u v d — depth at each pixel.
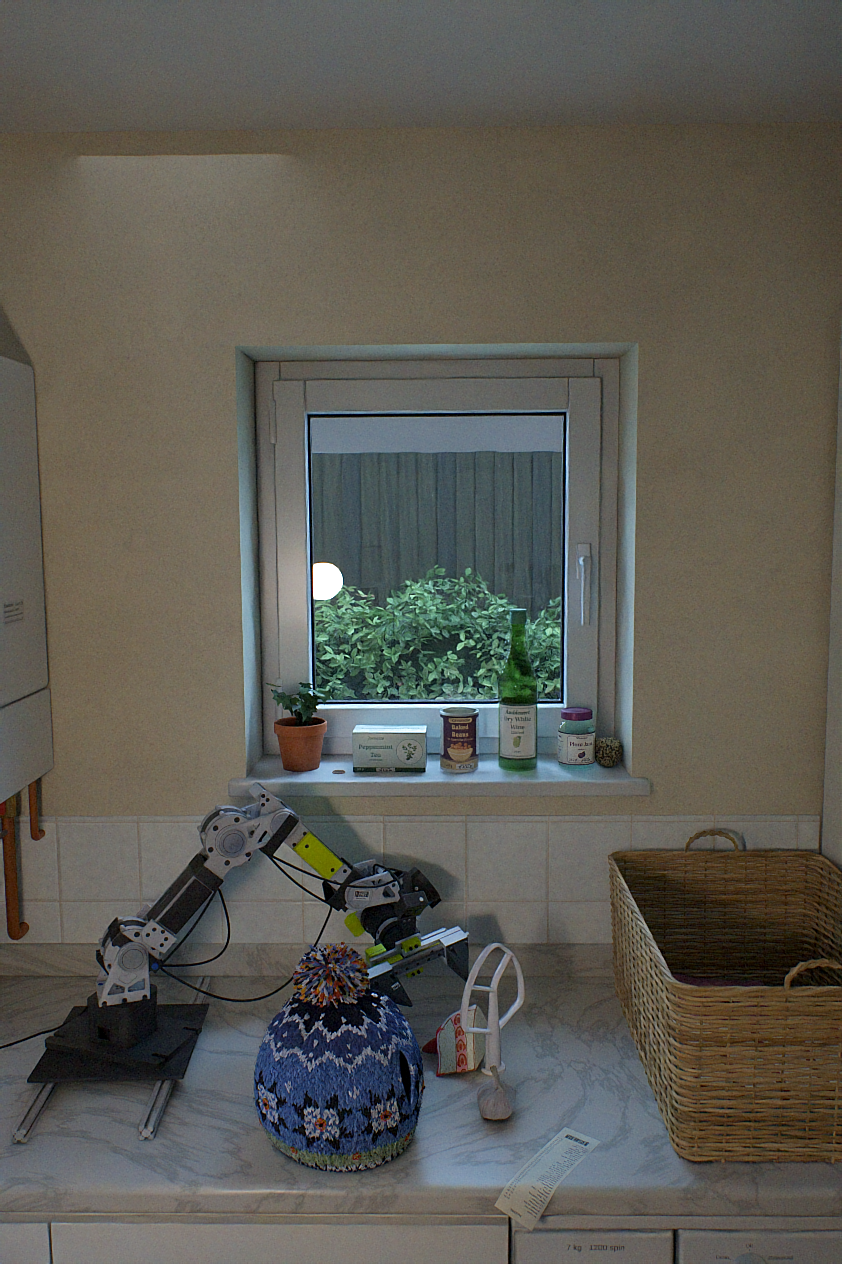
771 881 1.889
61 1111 1.488
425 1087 1.544
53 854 1.907
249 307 1.800
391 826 1.890
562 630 2.048
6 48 1.453
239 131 1.767
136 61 1.498
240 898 1.911
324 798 1.895
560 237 1.778
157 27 1.393
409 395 1.967
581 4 1.338
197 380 1.815
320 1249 1.351
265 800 1.651
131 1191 1.321
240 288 1.796
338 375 1.987
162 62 1.502
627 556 1.908
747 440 1.810
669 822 1.880
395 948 1.683
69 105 1.658
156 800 1.901
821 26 1.404
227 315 1.802
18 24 1.382
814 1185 1.314
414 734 1.919
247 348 1.834
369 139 1.765
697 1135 1.350
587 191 1.768
